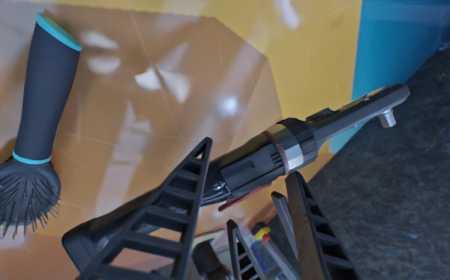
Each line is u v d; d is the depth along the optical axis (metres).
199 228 0.531
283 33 0.242
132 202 0.119
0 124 0.154
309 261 0.092
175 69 0.199
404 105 0.638
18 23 0.125
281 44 0.252
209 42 0.200
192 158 0.099
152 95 0.205
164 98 0.215
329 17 0.266
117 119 0.202
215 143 0.317
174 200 0.086
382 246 0.645
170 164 0.293
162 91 0.208
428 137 0.591
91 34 0.147
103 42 0.154
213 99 0.253
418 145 0.605
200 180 0.091
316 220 0.107
